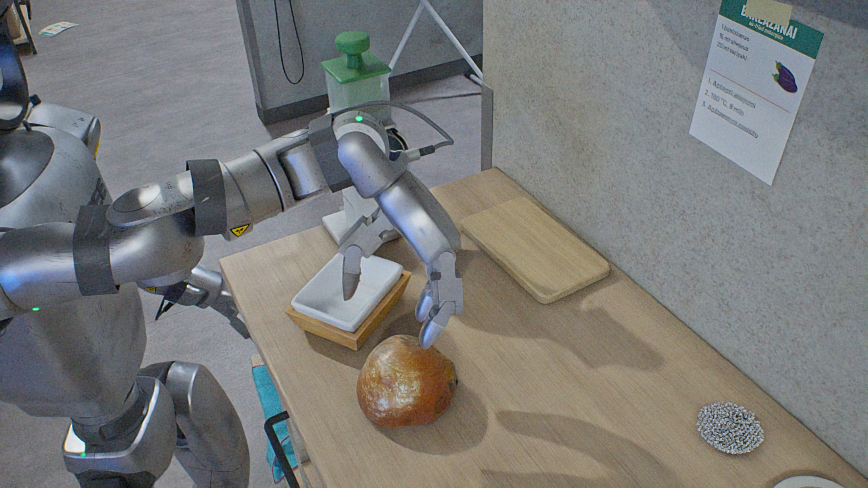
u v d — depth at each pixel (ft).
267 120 9.958
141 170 9.154
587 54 2.622
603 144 2.718
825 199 1.903
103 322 2.338
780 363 2.253
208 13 13.894
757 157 2.063
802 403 2.220
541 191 3.248
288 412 2.419
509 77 3.168
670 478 2.089
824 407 2.141
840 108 1.772
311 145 1.885
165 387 3.009
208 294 3.427
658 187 2.514
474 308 2.710
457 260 2.944
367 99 2.558
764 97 1.969
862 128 1.734
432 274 2.053
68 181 2.196
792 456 2.129
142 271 1.750
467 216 3.190
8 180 2.006
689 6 2.108
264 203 1.859
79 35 13.263
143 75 11.597
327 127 1.895
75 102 10.887
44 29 13.564
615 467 2.128
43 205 2.064
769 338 2.262
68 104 10.842
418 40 10.480
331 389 2.412
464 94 10.580
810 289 2.049
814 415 2.189
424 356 2.264
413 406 2.198
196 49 12.403
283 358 2.533
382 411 2.209
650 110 2.419
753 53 1.952
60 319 2.117
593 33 2.551
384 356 2.263
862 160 1.764
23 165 2.070
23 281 1.692
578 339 2.561
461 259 2.948
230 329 6.744
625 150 2.612
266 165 1.862
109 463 2.682
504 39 3.099
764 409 2.277
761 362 2.330
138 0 14.773
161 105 10.664
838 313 1.984
